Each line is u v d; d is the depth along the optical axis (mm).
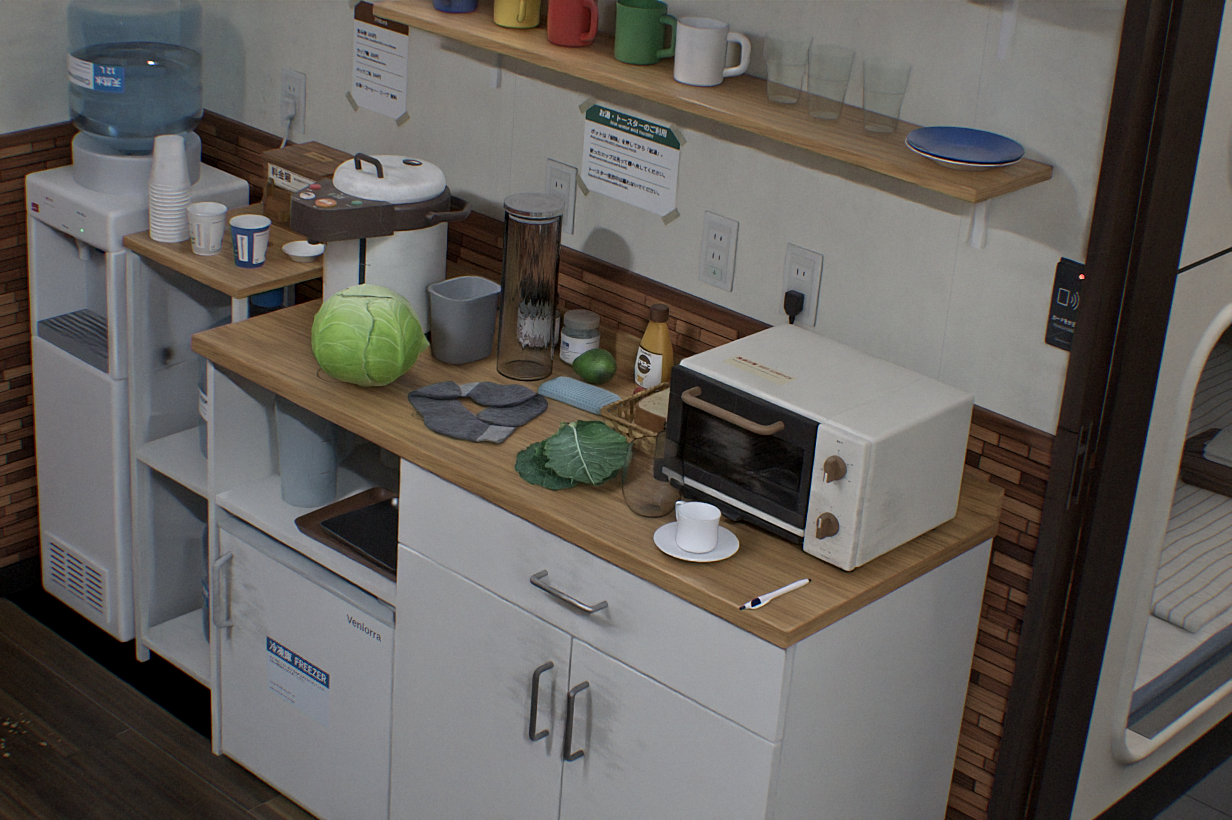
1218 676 3815
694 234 3376
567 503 3016
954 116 2972
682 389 2969
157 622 4204
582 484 3077
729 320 3352
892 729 3049
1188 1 2684
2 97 3935
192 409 4089
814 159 3168
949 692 3150
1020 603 3104
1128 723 3683
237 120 4138
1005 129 2919
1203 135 2974
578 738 3085
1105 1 2756
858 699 2939
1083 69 2807
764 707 2802
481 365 3461
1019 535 3077
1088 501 2977
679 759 2944
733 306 3358
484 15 3442
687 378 2956
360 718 3491
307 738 3618
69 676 4056
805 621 2749
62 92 4035
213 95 4173
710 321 3390
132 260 3781
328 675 3522
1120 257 2810
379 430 3205
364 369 3257
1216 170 3046
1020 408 3023
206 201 3942
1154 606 3968
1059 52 2826
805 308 3246
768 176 3239
